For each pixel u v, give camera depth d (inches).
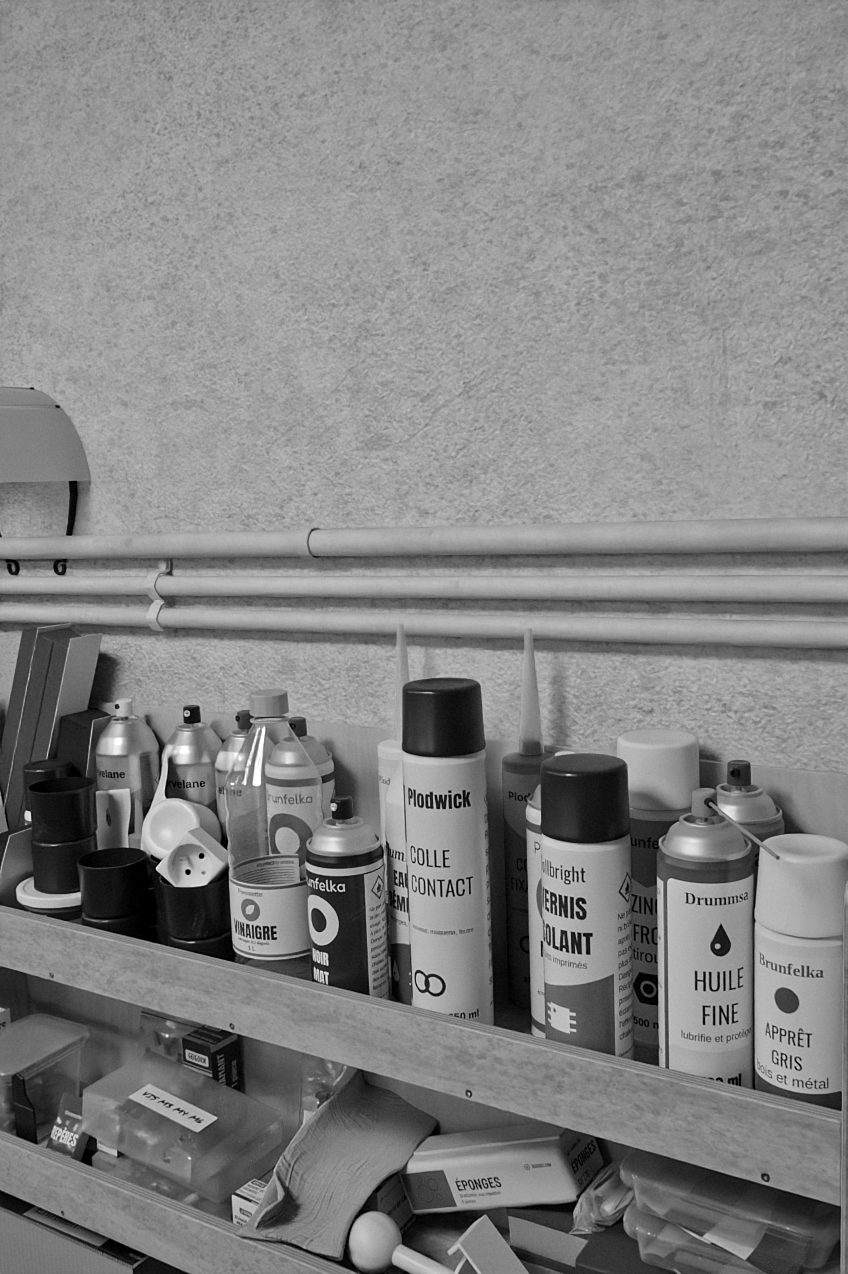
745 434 35.93
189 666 49.53
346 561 44.51
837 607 35.12
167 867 41.91
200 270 46.52
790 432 35.21
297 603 46.02
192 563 48.70
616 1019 33.70
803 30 33.61
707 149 35.46
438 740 35.11
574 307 38.36
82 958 43.71
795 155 34.15
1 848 46.70
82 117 48.85
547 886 33.81
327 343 43.73
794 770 35.99
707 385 36.36
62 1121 48.13
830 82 33.41
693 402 36.66
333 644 45.34
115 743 48.42
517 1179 39.97
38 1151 46.98
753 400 35.67
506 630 40.06
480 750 35.73
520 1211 40.29
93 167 48.87
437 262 40.84
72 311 50.57
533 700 40.99
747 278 35.31
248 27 43.83
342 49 41.80
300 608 45.98
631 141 36.67
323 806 43.60
